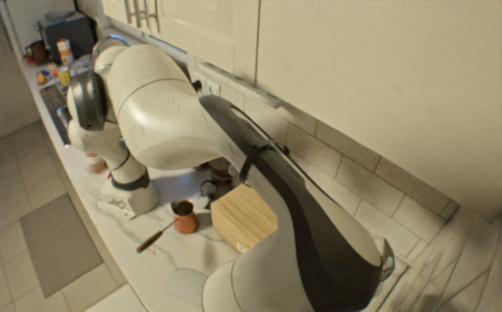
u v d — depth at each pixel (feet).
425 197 2.100
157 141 0.969
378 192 2.450
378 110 0.991
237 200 2.725
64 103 4.731
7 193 6.651
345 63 1.003
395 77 0.884
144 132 0.988
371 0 0.814
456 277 0.891
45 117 4.359
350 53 0.968
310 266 0.649
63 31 5.695
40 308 4.587
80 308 4.734
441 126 0.835
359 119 1.071
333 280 0.620
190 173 3.538
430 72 0.787
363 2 0.837
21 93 8.288
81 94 1.253
